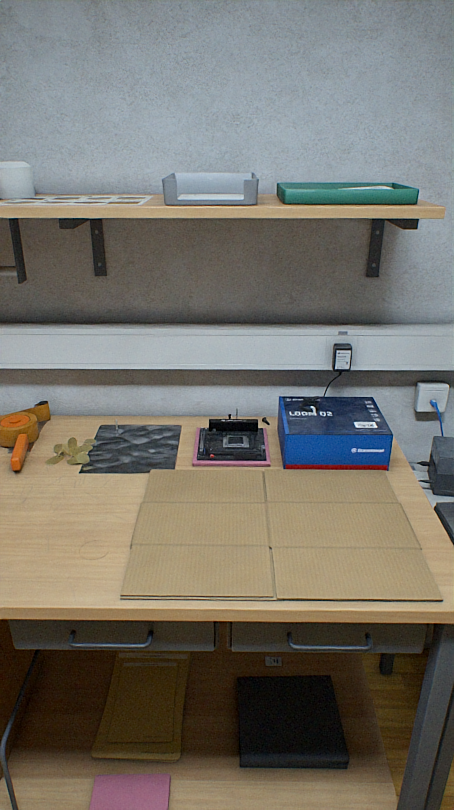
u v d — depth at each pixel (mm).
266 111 1319
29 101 1317
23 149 1359
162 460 1416
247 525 1165
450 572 1049
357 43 1260
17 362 1523
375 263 1456
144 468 1382
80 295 1506
